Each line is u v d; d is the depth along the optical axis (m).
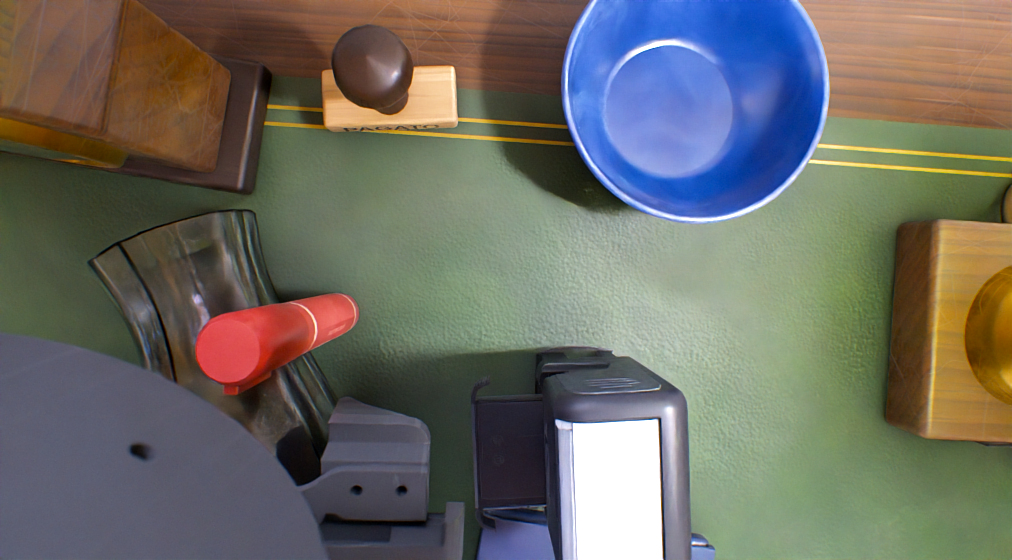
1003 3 0.314
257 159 0.295
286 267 0.299
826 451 0.312
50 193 0.294
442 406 0.303
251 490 0.081
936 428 0.283
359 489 0.175
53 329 0.295
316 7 0.299
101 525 0.064
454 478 0.304
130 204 0.296
